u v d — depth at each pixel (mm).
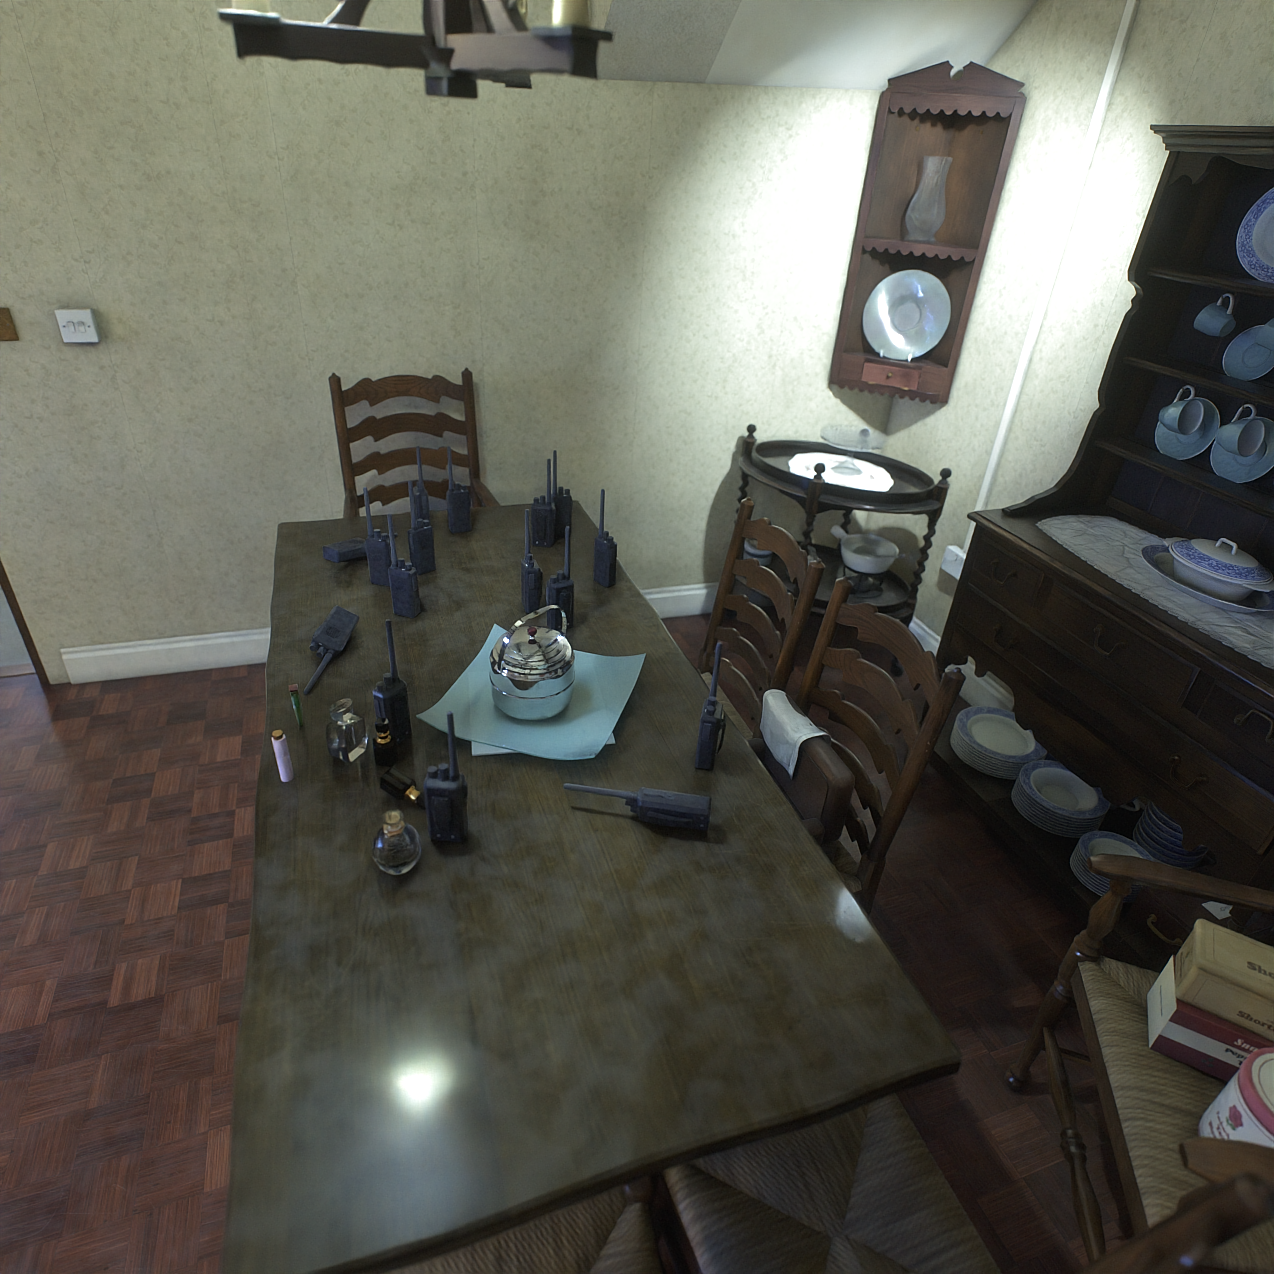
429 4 946
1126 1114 1259
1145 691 1784
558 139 2359
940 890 2196
